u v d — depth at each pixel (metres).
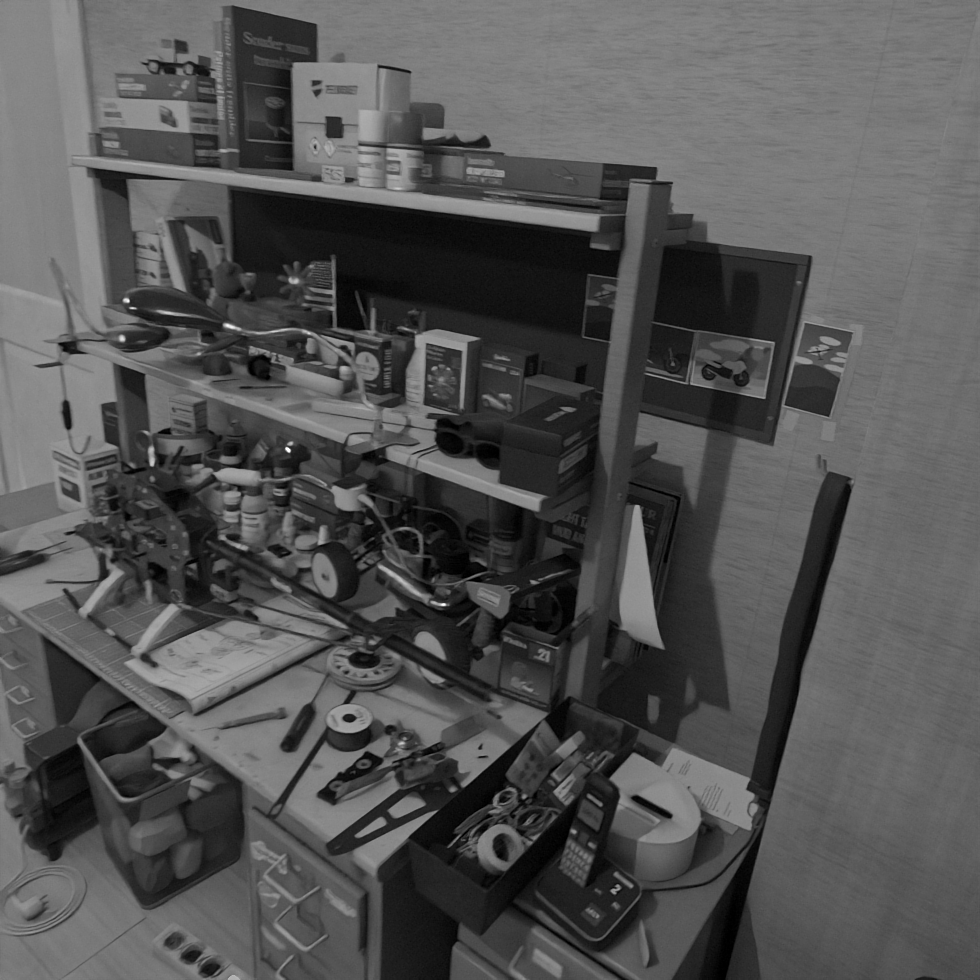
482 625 1.287
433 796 1.111
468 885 0.953
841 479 0.910
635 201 1.017
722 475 1.380
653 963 0.965
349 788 1.089
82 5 2.082
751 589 1.405
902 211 1.119
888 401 0.851
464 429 1.239
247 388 1.451
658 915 1.027
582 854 1.019
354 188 1.214
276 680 1.328
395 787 1.125
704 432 1.379
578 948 1.098
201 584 1.411
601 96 1.330
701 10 1.204
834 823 1.018
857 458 1.242
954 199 0.770
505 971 1.066
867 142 1.122
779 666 1.012
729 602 1.436
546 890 1.016
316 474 1.806
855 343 1.199
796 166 1.184
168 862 1.780
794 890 1.079
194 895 1.807
